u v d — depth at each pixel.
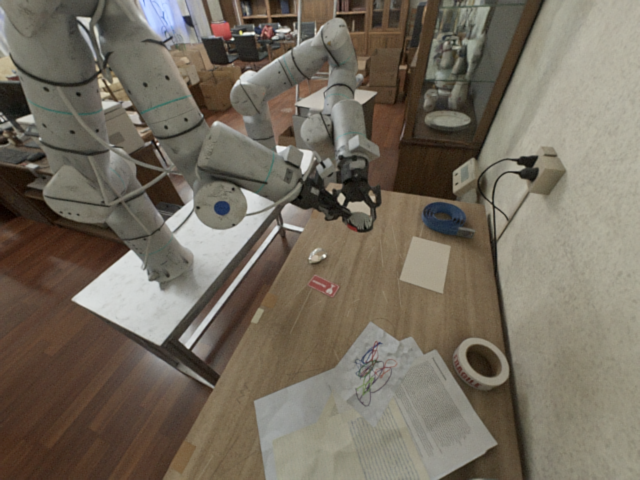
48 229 2.351
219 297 1.725
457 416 0.574
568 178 0.593
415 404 0.593
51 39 0.382
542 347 0.557
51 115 0.445
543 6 0.959
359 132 0.710
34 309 1.748
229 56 5.166
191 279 0.856
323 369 0.662
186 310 0.775
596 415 0.399
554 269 0.573
